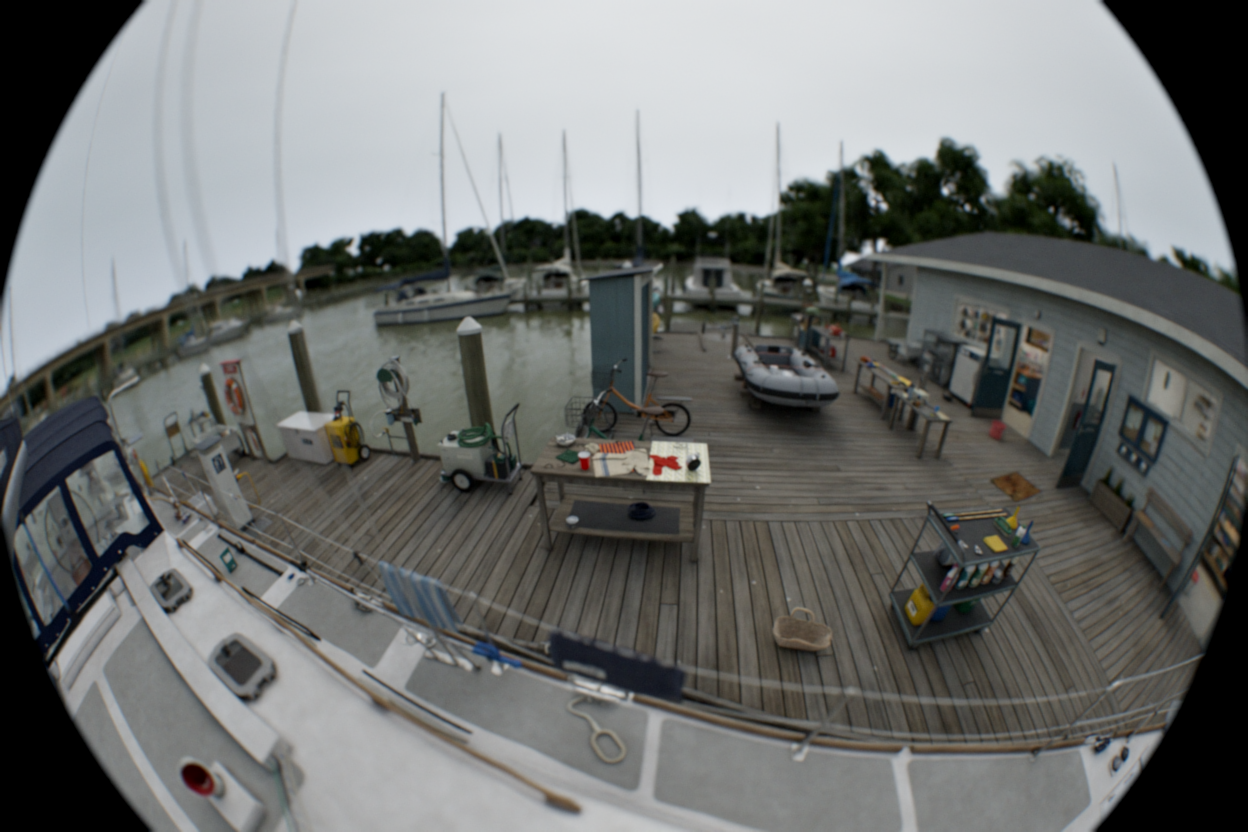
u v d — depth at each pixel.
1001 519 1.893
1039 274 4.017
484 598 2.812
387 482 4.325
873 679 1.900
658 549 3.393
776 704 1.901
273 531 3.181
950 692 1.572
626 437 5.475
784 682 2.047
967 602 1.973
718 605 2.754
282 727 0.768
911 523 3.364
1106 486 2.503
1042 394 4.357
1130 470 2.025
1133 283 2.026
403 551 3.234
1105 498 2.423
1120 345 2.265
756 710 1.846
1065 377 3.710
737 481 4.379
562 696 1.577
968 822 0.447
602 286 5.502
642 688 1.289
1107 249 3.641
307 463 4.640
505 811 0.775
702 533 3.573
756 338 11.440
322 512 3.639
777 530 3.537
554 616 2.687
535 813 0.788
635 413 6.179
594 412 4.131
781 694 1.964
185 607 1.027
